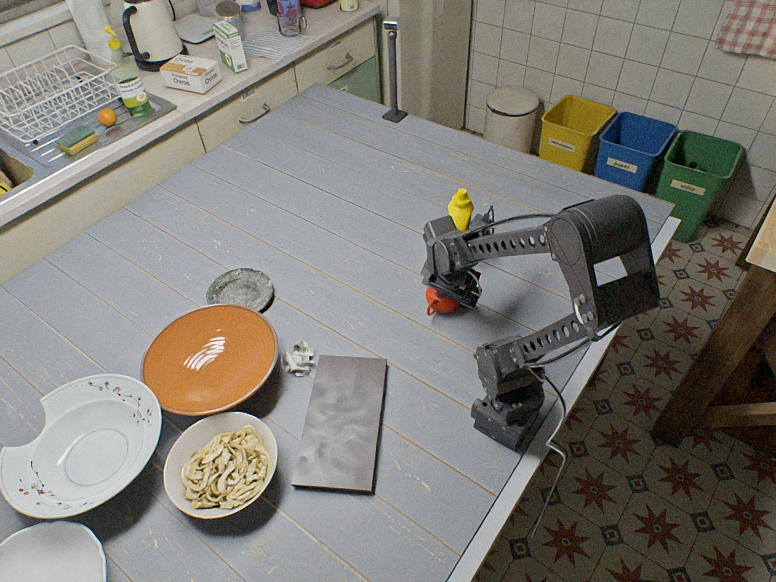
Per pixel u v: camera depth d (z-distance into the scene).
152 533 0.955
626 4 2.319
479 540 0.926
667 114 2.485
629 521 1.724
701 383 1.633
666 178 2.358
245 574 0.905
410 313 1.256
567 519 1.737
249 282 1.334
